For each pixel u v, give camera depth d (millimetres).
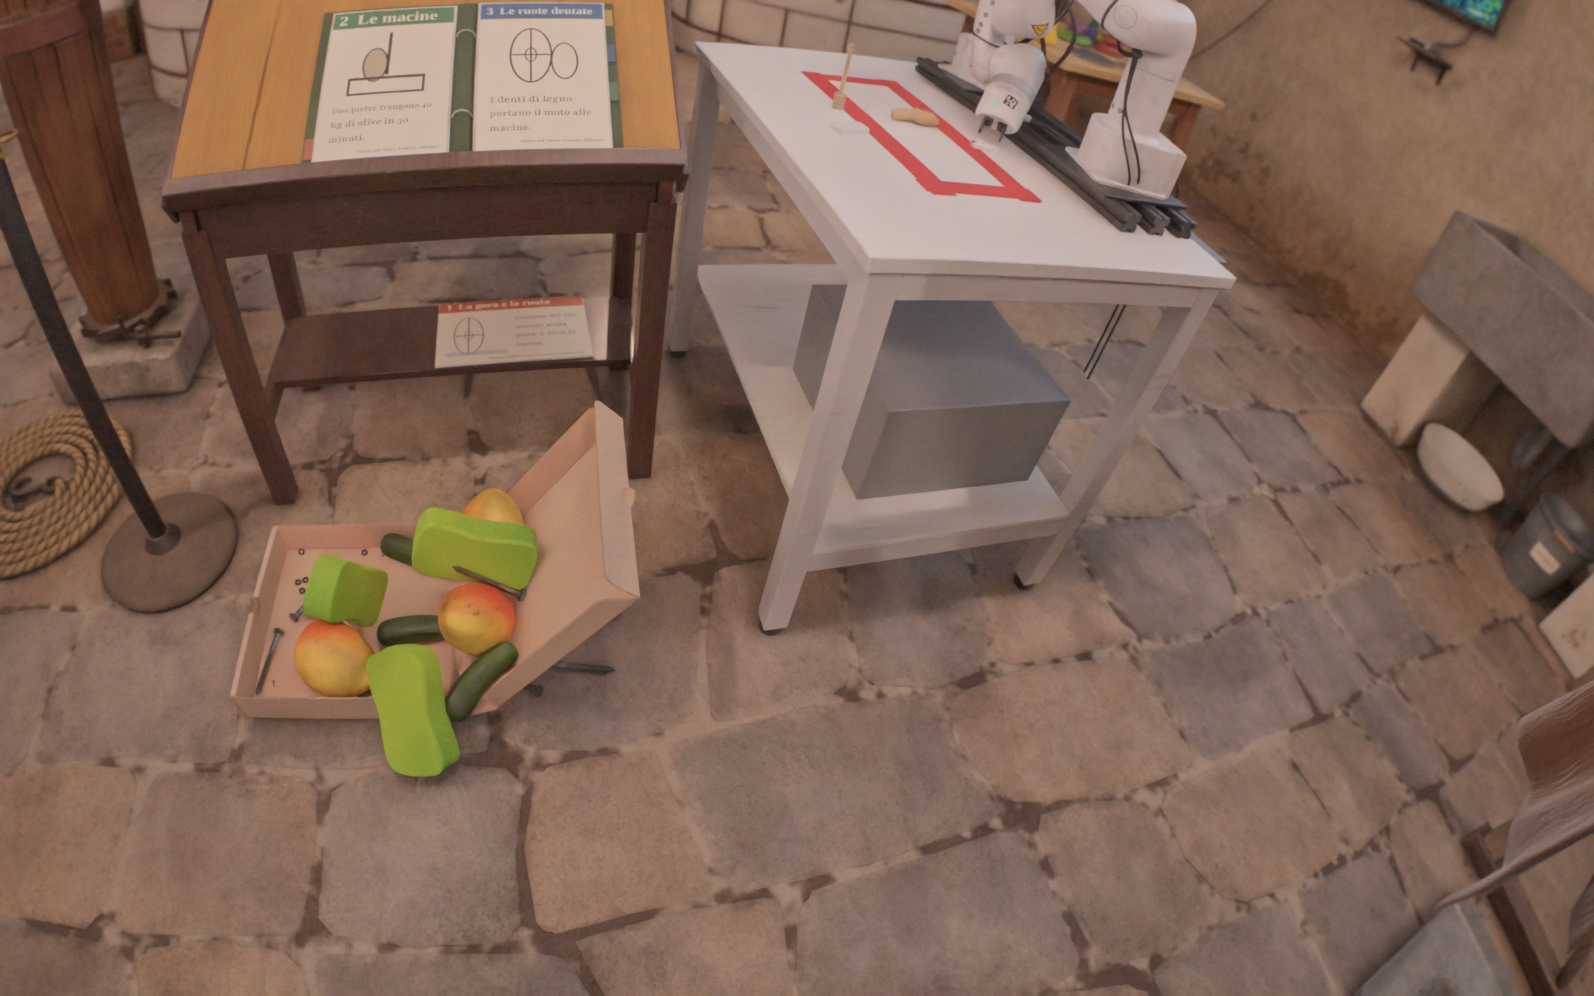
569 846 1015
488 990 853
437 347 1398
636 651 1265
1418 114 2175
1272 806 1154
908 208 886
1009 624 1399
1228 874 1057
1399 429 2091
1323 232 2771
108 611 1128
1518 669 1451
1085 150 1015
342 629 1085
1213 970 939
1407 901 1009
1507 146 1830
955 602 1420
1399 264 2418
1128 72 922
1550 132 1642
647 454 1492
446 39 1014
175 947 788
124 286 1395
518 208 1067
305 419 1530
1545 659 1490
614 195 1089
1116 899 1028
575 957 907
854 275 842
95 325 1426
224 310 1042
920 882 1035
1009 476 1313
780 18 3336
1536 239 1798
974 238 855
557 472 1263
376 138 959
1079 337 2193
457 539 1115
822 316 1307
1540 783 436
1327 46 2512
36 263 788
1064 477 1721
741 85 1155
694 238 1606
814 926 975
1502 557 1774
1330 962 935
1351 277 2666
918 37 3277
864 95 1211
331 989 808
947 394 1160
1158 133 1018
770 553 1451
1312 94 2662
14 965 686
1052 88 2101
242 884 877
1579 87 1479
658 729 1171
